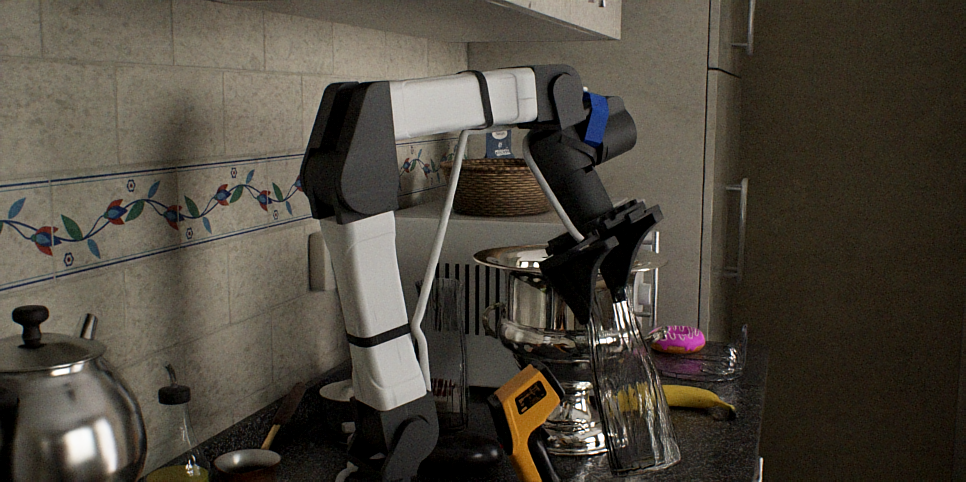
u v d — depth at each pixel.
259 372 1.336
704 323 2.041
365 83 0.964
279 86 1.352
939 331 2.760
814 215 2.813
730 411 1.463
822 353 2.856
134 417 0.674
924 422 2.803
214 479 1.212
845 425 2.864
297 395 1.219
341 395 1.336
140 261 1.082
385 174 0.972
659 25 1.987
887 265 2.776
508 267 1.252
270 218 1.345
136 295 1.078
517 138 2.099
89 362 0.658
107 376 0.667
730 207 2.573
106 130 1.019
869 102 2.734
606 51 2.023
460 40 1.931
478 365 1.577
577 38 1.848
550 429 1.328
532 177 1.589
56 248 0.957
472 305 1.567
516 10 1.285
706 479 1.237
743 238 2.374
